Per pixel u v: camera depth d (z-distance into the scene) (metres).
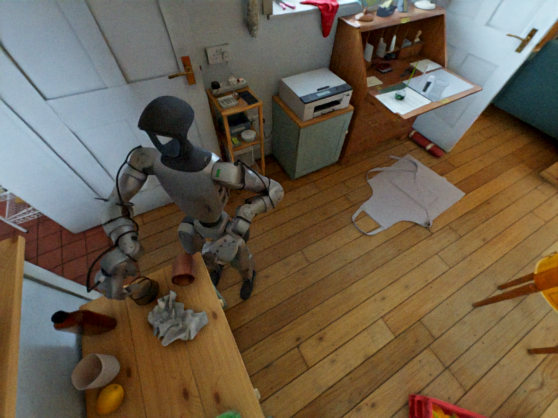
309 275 1.661
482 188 2.164
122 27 1.046
